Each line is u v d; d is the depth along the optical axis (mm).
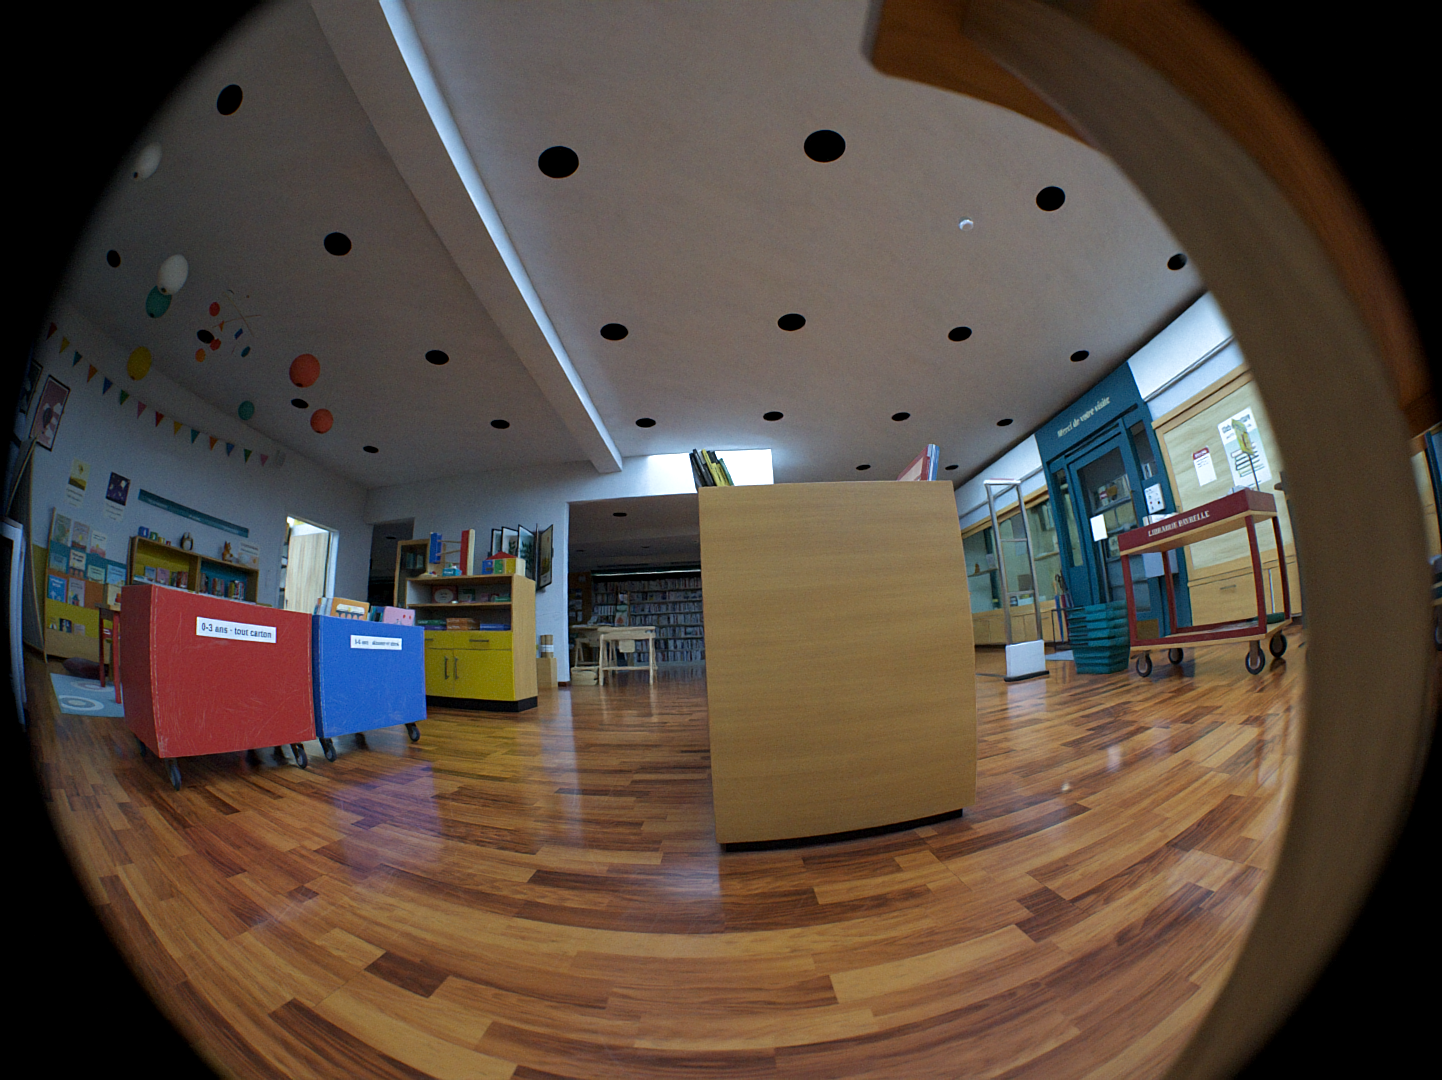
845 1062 243
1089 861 491
